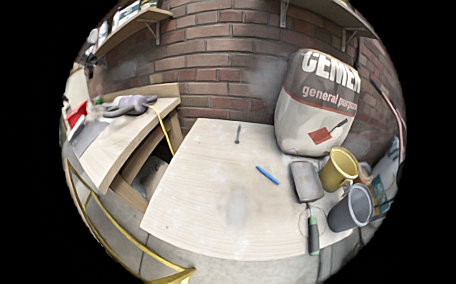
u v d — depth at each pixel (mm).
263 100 596
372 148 631
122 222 490
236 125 626
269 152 478
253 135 565
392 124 391
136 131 344
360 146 650
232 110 654
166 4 288
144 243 431
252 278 333
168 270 306
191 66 523
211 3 314
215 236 224
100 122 385
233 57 483
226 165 421
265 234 228
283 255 168
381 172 449
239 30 400
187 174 378
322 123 318
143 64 517
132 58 481
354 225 112
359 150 676
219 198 318
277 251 181
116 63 488
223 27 397
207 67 527
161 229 211
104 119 416
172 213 260
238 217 272
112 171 211
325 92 263
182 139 760
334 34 294
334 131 323
